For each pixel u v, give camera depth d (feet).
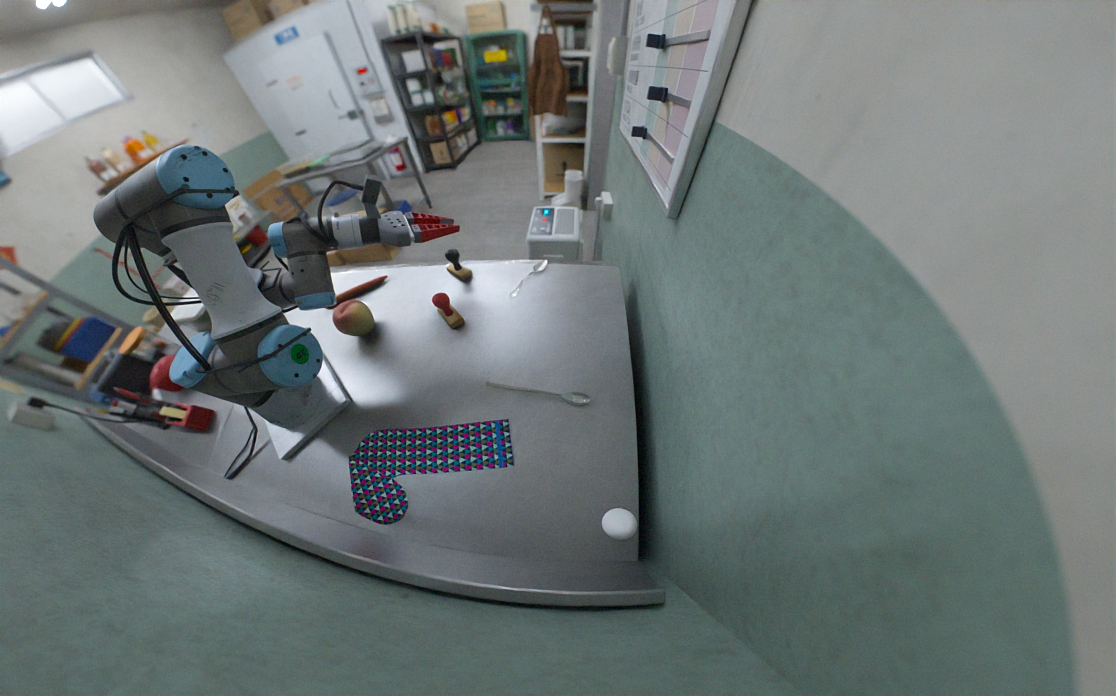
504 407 1.290
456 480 1.098
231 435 1.138
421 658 0.332
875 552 0.209
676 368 1.112
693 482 0.837
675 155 0.919
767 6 0.269
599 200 2.978
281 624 0.296
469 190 8.221
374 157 4.546
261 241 6.913
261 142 6.245
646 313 1.595
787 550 0.370
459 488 1.078
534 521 1.006
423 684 0.261
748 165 0.542
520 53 7.597
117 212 0.298
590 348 1.464
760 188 0.517
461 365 1.417
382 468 1.105
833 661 0.176
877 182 0.236
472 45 7.769
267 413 0.993
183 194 0.375
